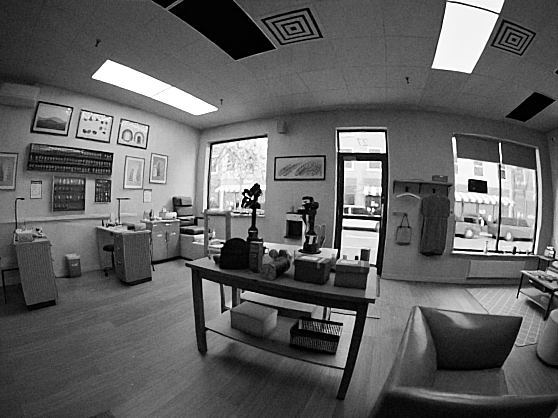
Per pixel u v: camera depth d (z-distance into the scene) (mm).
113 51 1720
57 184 2359
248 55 2254
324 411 990
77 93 2359
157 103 3477
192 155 5131
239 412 984
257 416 961
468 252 2884
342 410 981
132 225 2836
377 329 1947
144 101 3306
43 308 1466
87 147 2785
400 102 3030
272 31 1797
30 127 1746
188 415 895
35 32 740
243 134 4719
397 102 3057
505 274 2401
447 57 1546
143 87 2781
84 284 2401
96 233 3101
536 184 2110
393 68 2150
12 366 538
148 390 1018
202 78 2783
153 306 2250
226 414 956
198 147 5283
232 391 1168
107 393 857
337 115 3824
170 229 4182
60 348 1053
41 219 2133
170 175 4589
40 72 1426
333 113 3854
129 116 3439
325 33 1754
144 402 903
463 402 286
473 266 2749
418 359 552
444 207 2870
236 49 2119
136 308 2120
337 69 2449
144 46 1804
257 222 4646
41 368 735
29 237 1418
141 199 3962
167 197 4569
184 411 921
